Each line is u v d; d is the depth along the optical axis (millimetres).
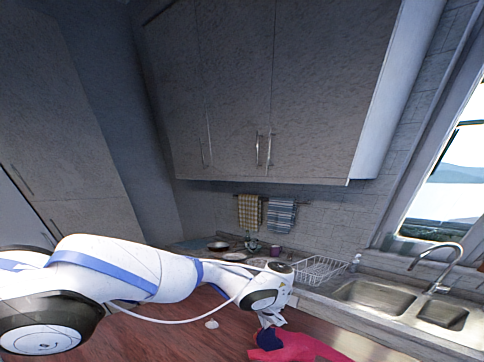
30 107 1091
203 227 2274
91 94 1526
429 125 898
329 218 1334
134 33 1486
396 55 676
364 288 1304
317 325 994
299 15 716
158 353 826
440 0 665
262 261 1526
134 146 1847
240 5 800
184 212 2344
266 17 773
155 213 2276
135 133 1803
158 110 1746
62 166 1283
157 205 2244
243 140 1101
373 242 1292
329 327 982
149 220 2277
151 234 2376
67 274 251
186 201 2206
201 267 413
